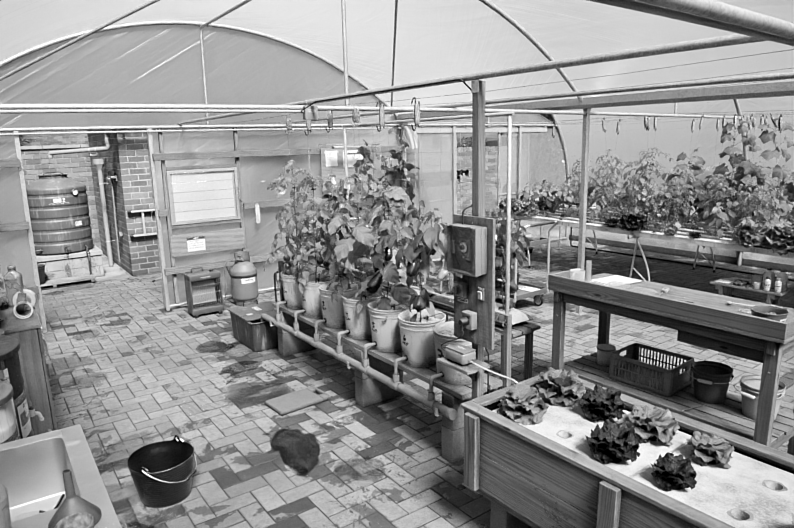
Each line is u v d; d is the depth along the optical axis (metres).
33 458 1.797
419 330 3.440
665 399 3.340
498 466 2.377
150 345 5.367
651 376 3.431
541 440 2.177
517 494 2.307
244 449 3.468
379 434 3.615
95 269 8.351
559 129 9.870
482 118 2.637
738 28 1.260
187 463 2.927
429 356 3.492
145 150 8.167
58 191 7.937
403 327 3.499
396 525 2.736
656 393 3.423
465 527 2.707
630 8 1.033
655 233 6.496
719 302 3.274
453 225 2.731
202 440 3.587
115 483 3.124
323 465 3.279
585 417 2.429
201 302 6.216
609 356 3.849
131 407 4.065
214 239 6.684
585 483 2.016
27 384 3.127
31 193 7.873
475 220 2.709
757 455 2.057
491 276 2.675
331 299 4.080
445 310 4.623
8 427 1.925
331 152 7.347
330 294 4.245
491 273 2.672
